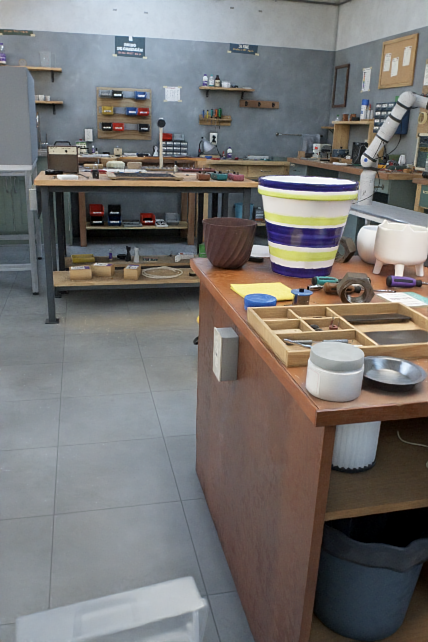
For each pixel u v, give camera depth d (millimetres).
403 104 3302
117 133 5688
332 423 830
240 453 1363
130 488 1857
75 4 5238
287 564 1059
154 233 6126
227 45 5664
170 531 1664
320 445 884
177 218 5930
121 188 3226
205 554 1578
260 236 6356
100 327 3326
